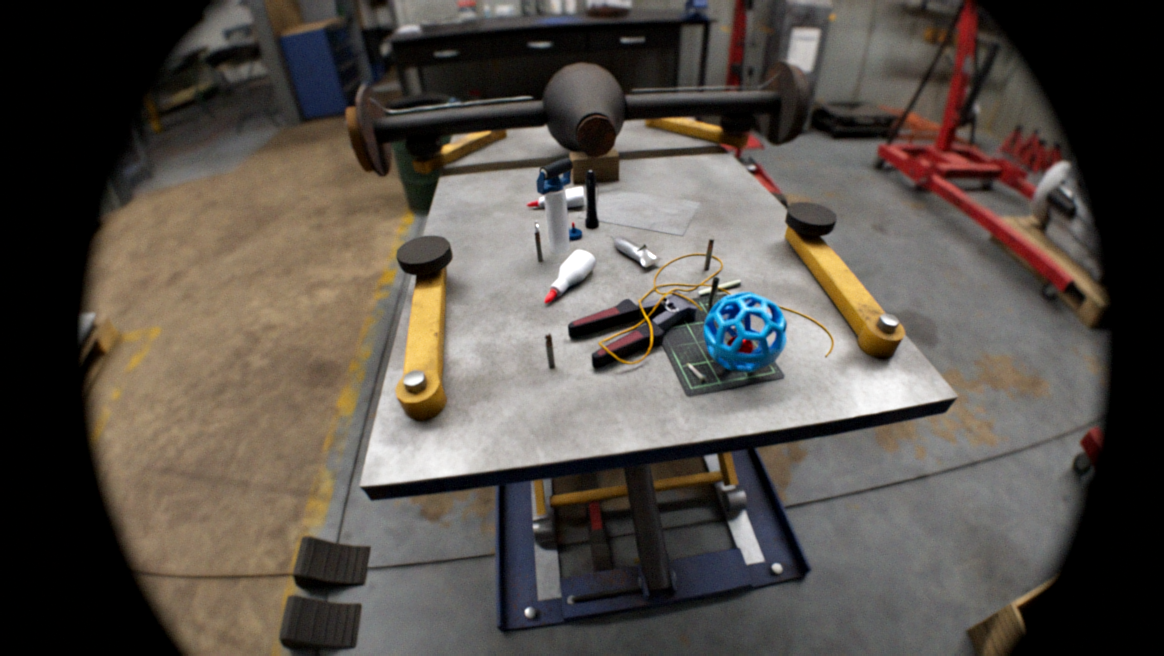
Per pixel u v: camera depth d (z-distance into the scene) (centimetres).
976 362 166.0
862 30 325.3
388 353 178.0
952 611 101.8
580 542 121.7
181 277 228.0
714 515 126.1
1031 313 187.6
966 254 224.3
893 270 213.0
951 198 245.1
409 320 87.5
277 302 206.0
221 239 257.6
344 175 319.2
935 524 119.8
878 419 69.9
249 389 164.9
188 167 372.8
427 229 114.2
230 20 571.1
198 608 104.5
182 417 154.5
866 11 315.0
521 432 67.5
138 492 129.7
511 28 243.0
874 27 324.0
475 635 104.4
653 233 109.7
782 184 285.5
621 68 328.1
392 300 203.7
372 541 121.9
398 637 103.6
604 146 122.3
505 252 104.9
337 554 115.1
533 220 116.0
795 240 101.0
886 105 371.5
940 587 106.7
